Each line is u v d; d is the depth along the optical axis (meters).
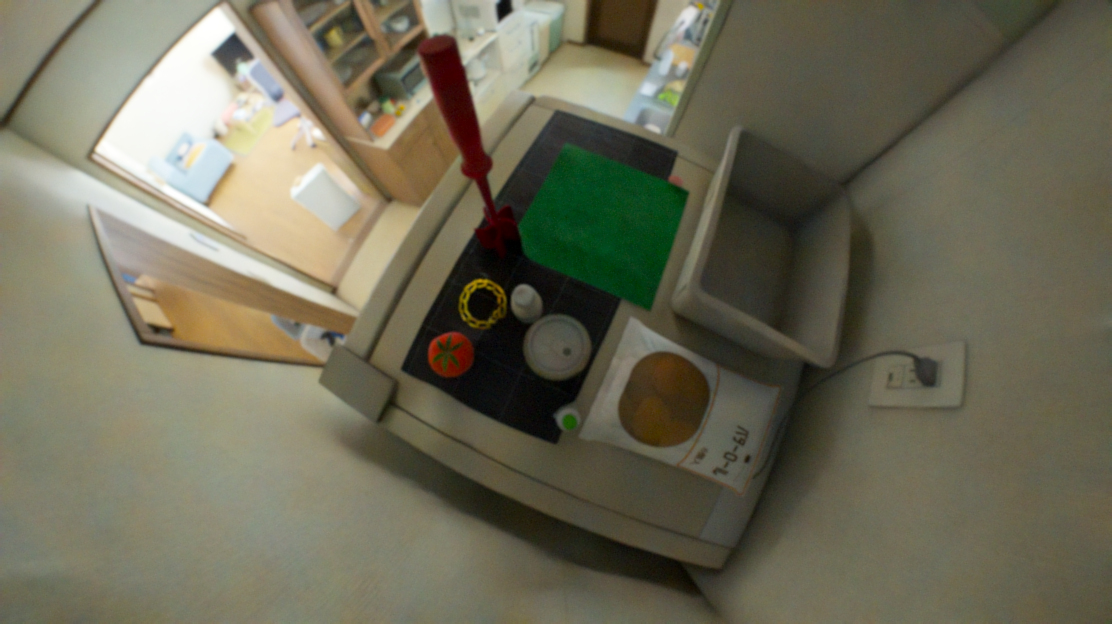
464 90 0.178
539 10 2.476
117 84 0.355
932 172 0.222
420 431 0.379
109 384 0.128
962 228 0.174
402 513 0.298
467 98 0.186
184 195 2.282
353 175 2.233
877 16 0.169
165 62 1.590
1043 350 0.073
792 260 0.423
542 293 0.420
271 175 2.659
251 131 2.745
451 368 0.357
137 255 0.477
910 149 0.262
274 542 0.153
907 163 0.269
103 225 0.344
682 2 2.053
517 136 0.484
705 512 0.352
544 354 0.284
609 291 0.419
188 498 0.125
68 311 0.119
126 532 0.063
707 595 0.333
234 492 0.167
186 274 0.674
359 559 0.195
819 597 0.183
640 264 0.426
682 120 0.511
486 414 0.384
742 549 0.334
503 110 0.502
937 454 0.148
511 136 0.484
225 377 0.308
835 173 0.417
